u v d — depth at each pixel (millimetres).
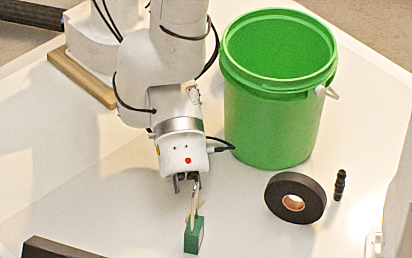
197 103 1428
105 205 1453
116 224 1427
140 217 1438
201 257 1388
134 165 1513
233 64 1396
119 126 1576
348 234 1425
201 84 1653
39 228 1418
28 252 994
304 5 3129
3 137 1551
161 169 1403
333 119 1599
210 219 1439
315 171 1514
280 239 1415
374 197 1478
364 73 1683
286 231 1426
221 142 1474
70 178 1491
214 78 1665
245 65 1535
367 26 3059
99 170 1504
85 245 1398
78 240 1404
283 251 1399
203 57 1360
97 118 1588
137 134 1563
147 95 1409
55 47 1719
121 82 1368
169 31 1289
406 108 1622
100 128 1571
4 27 3011
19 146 1538
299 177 1380
